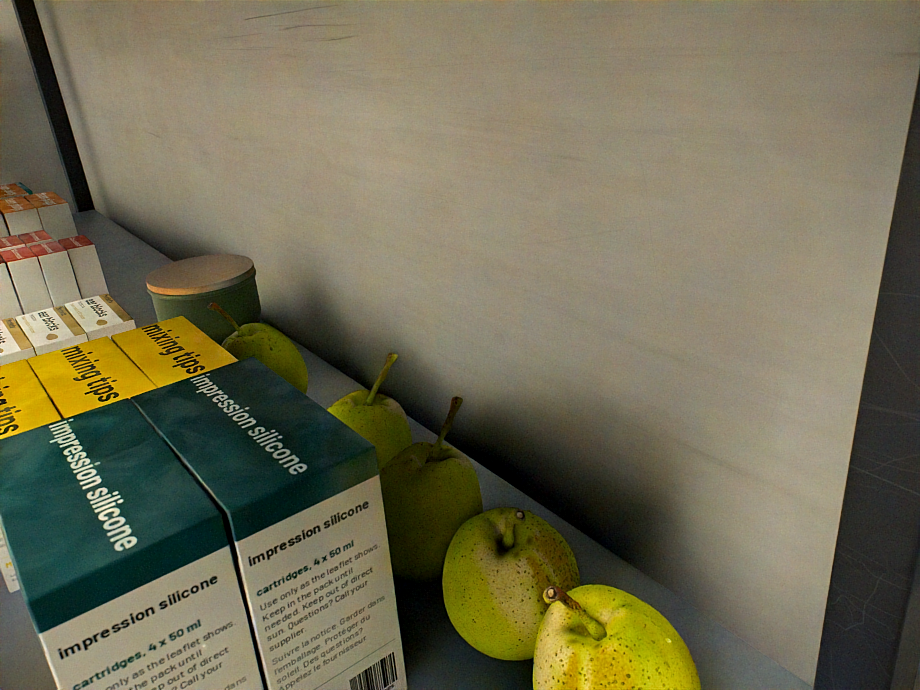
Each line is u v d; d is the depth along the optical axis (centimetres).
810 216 27.9
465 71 41.2
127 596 23.6
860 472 24.5
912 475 23.1
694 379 34.8
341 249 60.2
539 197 39.4
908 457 23.1
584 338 40.0
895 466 23.5
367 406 42.2
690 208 32.0
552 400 43.9
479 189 43.4
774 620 35.4
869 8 24.4
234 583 25.9
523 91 38.0
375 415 41.8
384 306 57.3
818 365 29.5
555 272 40.2
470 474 37.1
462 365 50.8
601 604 27.7
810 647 34.2
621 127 33.7
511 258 42.9
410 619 36.9
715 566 37.4
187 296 56.5
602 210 36.1
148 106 89.8
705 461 35.8
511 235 42.3
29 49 112.5
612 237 36.1
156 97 86.3
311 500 26.8
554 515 43.4
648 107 32.2
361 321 61.3
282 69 58.8
